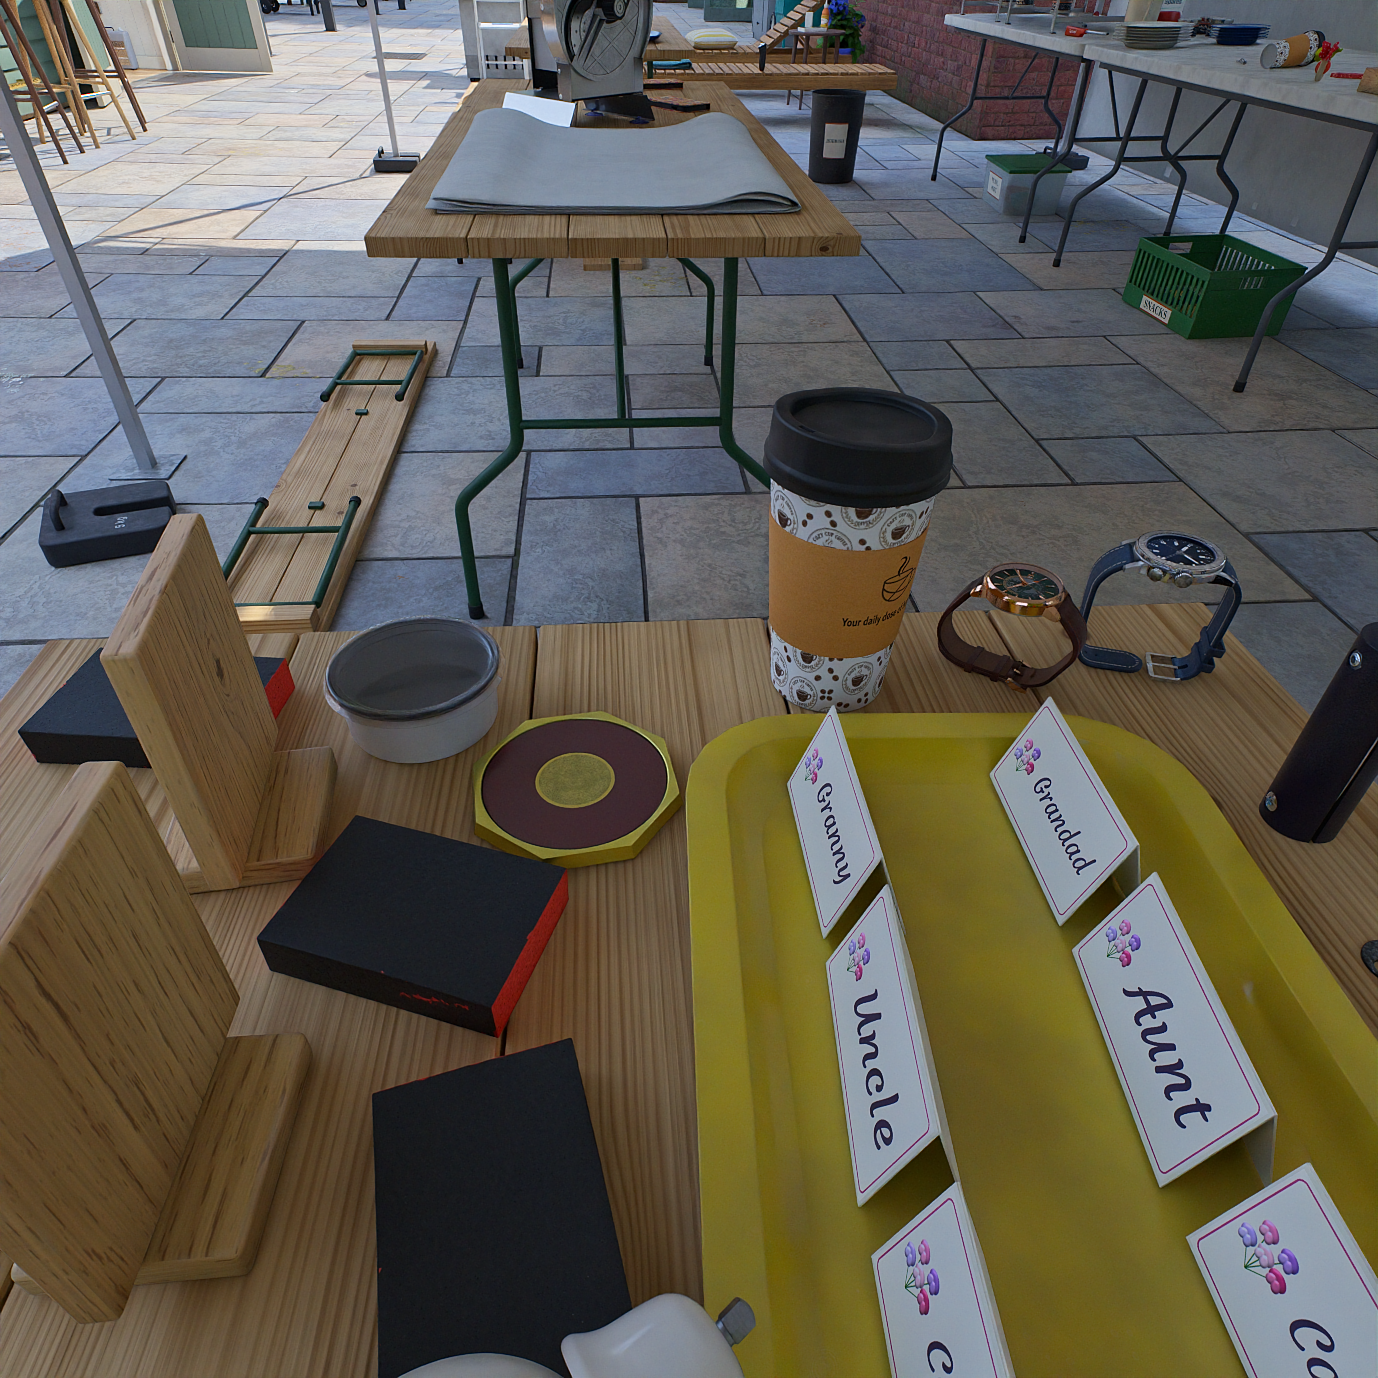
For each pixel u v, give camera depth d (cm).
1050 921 39.0
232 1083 31.7
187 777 34.2
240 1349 27.3
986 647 54.8
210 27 848.5
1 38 616.6
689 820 40.8
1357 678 38.4
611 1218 28.0
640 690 51.2
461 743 46.5
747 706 50.2
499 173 145.4
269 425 261.9
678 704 50.3
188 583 35.9
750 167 150.2
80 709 46.0
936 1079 32.2
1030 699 51.0
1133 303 357.4
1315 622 191.3
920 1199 30.3
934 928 38.6
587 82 197.0
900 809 43.9
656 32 376.4
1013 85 637.1
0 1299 28.5
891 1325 27.1
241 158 561.2
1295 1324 25.9
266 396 278.2
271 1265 29.0
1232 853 39.9
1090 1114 32.6
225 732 38.1
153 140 597.0
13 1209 22.1
